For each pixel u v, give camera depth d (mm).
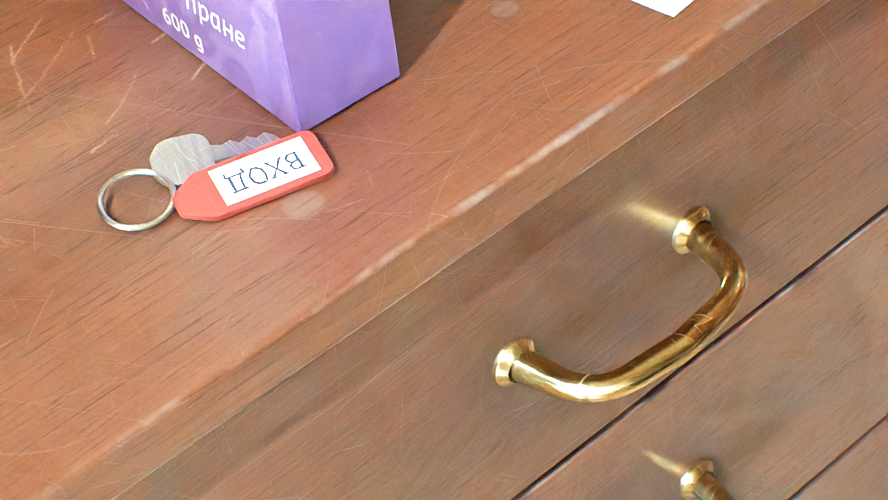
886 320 907
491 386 700
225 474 618
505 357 692
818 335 865
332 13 632
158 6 694
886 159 827
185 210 624
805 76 747
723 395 829
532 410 728
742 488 887
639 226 717
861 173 818
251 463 624
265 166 635
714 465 856
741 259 723
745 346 821
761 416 865
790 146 765
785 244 802
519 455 737
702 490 837
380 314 633
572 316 715
